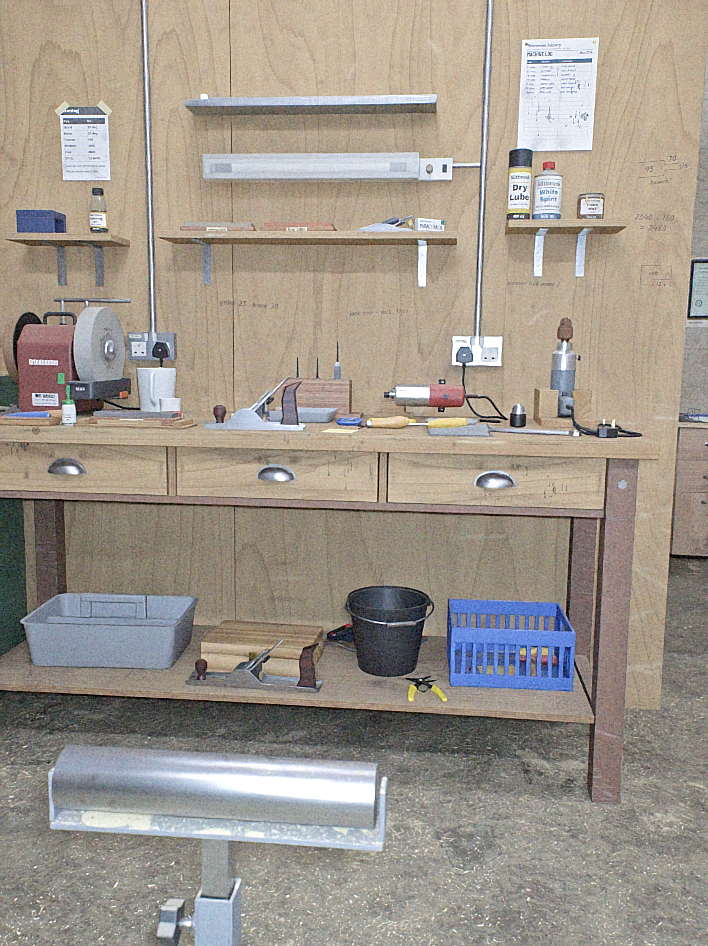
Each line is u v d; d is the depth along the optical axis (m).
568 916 1.681
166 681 2.243
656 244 2.452
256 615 2.736
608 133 2.425
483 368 2.552
